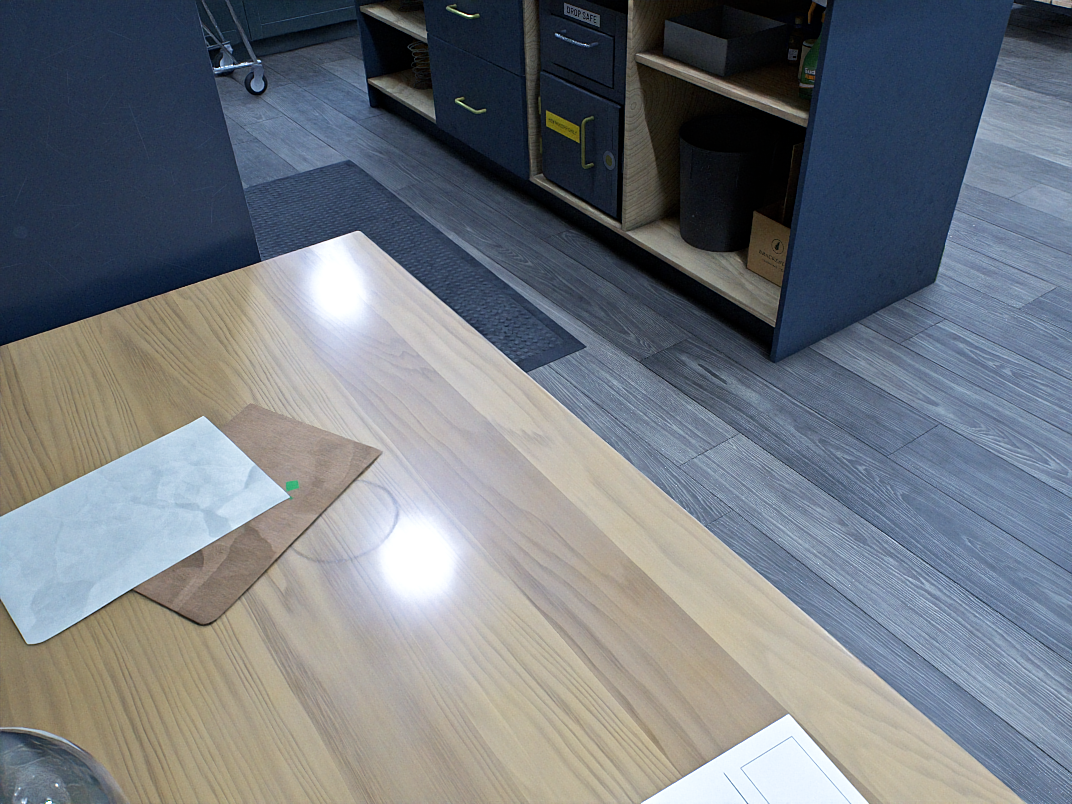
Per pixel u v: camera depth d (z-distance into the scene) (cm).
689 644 50.8
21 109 71.8
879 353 226.7
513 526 58.4
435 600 53.8
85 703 49.0
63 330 78.5
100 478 63.1
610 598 53.6
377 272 84.8
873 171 207.1
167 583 55.3
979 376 218.0
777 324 218.3
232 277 84.9
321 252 88.2
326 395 70.0
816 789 43.8
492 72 280.4
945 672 153.6
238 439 66.0
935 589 167.6
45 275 79.3
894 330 234.5
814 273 214.4
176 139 79.9
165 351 75.5
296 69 415.1
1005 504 184.2
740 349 229.9
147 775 45.6
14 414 69.4
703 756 45.5
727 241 243.3
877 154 204.6
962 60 205.3
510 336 236.0
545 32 257.3
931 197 227.9
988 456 195.6
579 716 47.5
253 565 56.2
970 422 204.7
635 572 55.1
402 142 343.4
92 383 72.2
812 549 176.3
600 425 207.9
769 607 52.7
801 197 196.4
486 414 67.6
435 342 75.3
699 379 220.5
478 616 52.8
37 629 52.8
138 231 82.0
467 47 287.3
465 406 68.4
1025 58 396.3
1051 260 259.9
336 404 69.1
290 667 50.4
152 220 82.3
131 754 46.5
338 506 60.4
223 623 53.0
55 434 67.3
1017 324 234.9
